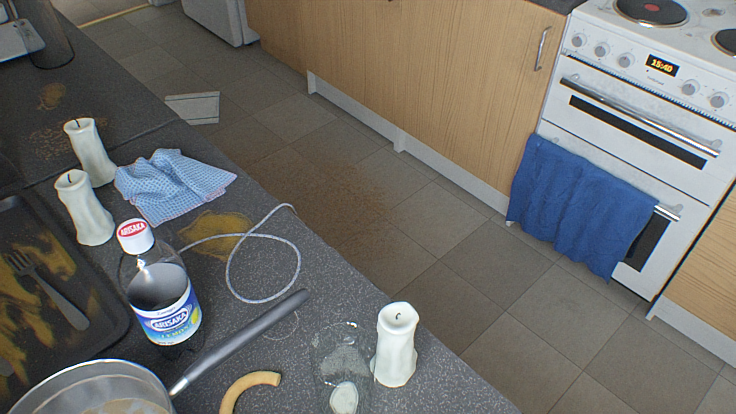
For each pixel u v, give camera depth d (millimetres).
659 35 1352
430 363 699
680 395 1625
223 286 780
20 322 728
